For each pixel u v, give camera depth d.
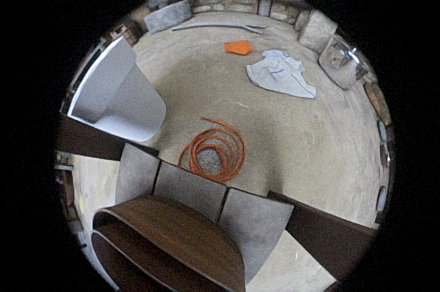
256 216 0.156
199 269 0.060
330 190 0.296
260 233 0.152
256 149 0.330
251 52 0.393
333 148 0.316
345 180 0.294
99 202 0.326
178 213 0.131
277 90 0.341
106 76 0.081
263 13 0.473
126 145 0.183
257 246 0.148
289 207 0.155
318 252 0.063
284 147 0.327
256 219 0.156
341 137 0.320
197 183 0.167
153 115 0.288
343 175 0.298
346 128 0.323
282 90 0.337
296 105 0.345
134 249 0.056
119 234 0.062
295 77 0.328
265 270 0.266
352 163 0.300
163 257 0.068
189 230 0.108
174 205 0.144
